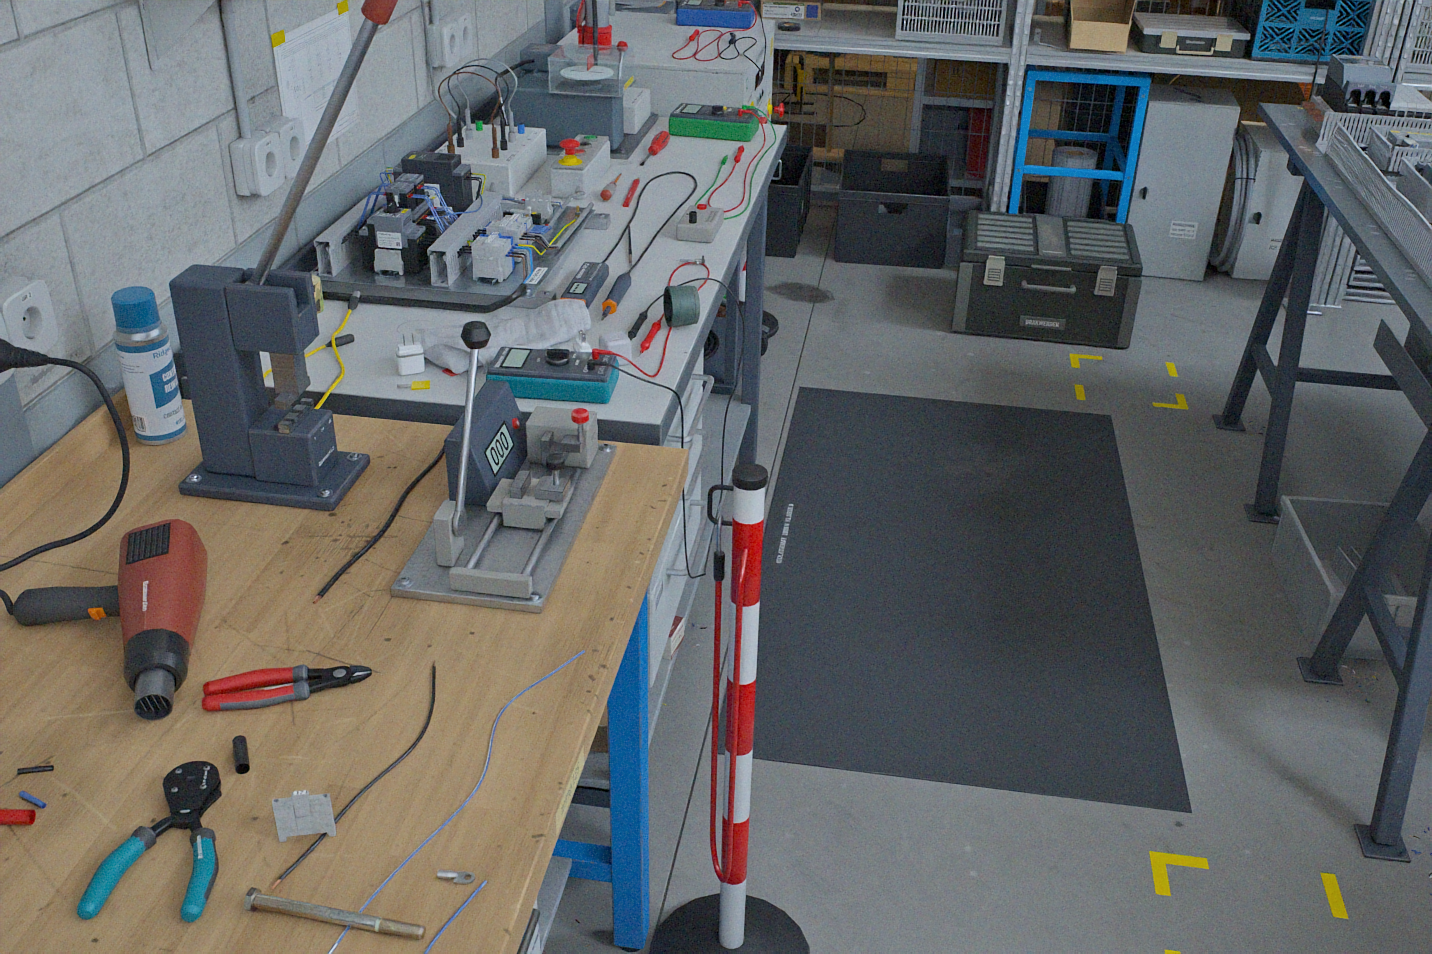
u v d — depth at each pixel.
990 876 2.298
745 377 3.343
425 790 1.191
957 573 3.092
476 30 3.036
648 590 2.048
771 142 2.961
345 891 1.088
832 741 2.583
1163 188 4.588
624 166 2.785
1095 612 2.971
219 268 1.537
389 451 1.720
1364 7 4.120
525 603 1.420
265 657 1.349
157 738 1.240
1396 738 2.313
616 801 1.974
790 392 3.890
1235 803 2.464
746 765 1.893
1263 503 3.324
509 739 1.252
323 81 2.283
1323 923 2.221
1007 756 2.556
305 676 1.307
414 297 2.152
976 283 4.182
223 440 1.599
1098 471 3.521
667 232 2.447
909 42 4.353
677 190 2.657
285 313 1.497
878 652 2.828
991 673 2.775
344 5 2.332
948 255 4.788
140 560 1.356
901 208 5.179
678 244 2.394
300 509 1.593
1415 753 2.310
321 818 1.126
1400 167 2.869
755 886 2.267
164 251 1.852
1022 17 4.257
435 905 1.078
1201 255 4.677
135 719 1.262
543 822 1.160
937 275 4.713
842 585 3.040
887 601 2.990
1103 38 4.252
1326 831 2.406
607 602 1.445
